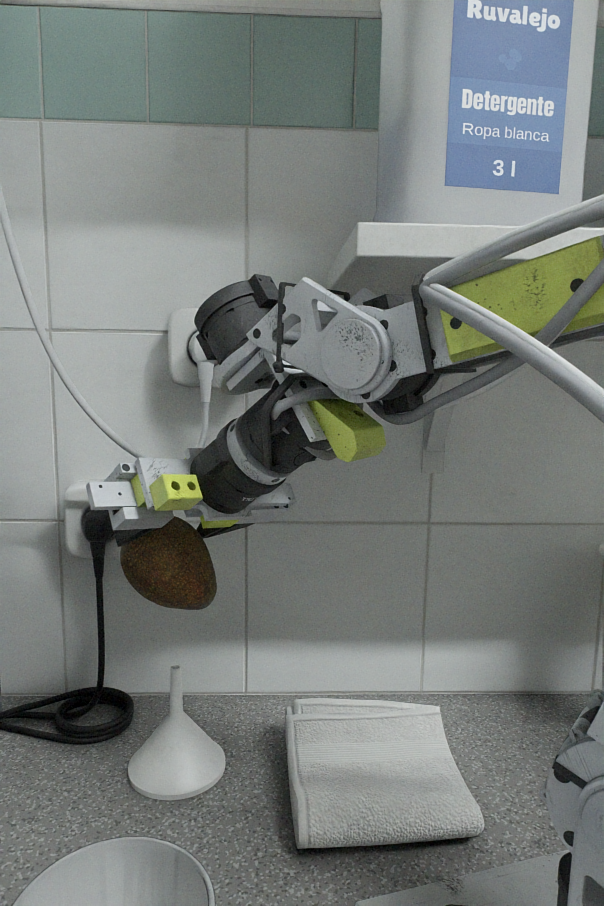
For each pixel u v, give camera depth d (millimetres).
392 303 405
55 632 702
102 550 637
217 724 663
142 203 634
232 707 695
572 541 708
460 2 443
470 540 703
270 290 453
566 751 332
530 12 453
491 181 467
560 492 698
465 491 694
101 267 642
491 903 438
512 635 723
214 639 710
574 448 691
